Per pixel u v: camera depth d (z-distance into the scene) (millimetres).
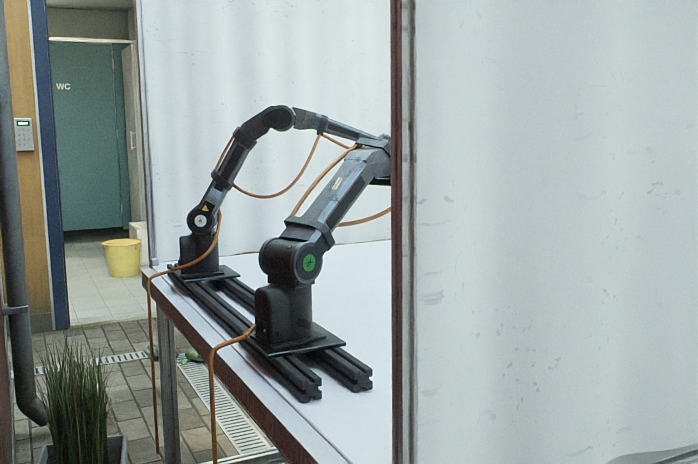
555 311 683
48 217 3976
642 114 713
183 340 3857
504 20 632
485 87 633
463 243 632
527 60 643
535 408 694
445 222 609
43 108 3891
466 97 613
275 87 1983
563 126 659
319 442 815
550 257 674
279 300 1039
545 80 649
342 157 1187
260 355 1077
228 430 2713
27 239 3957
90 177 6996
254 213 2009
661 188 733
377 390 963
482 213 652
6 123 2473
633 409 765
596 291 699
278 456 2072
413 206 625
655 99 716
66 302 4081
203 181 1920
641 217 732
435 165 596
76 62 6801
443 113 593
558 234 673
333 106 2069
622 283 732
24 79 3846
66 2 7741
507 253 669
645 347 757
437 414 630
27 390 2618
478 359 675
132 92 6298
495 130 646
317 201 1117
